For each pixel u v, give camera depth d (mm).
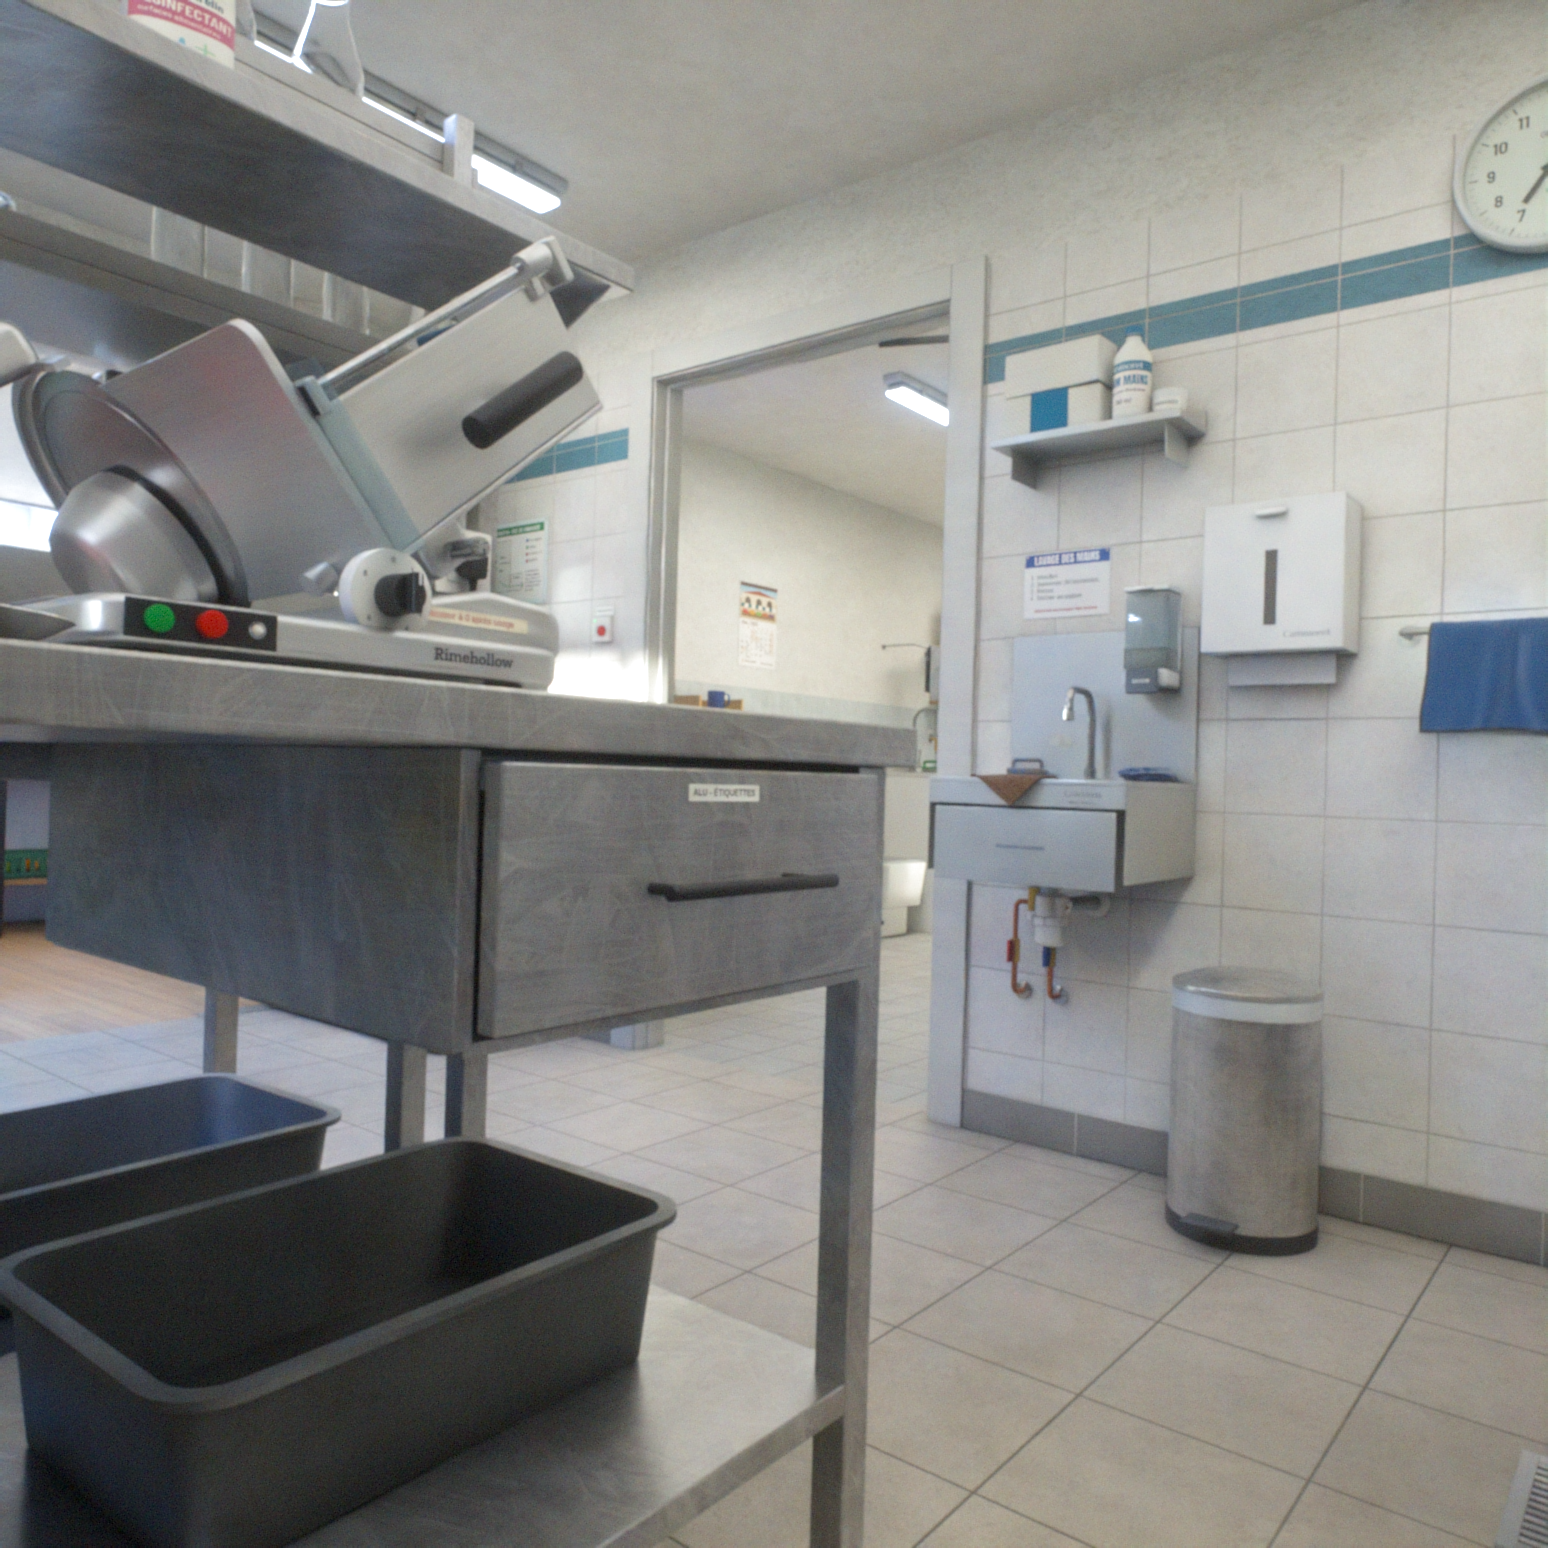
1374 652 2347
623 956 855
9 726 574
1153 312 2646
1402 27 2341
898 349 4380
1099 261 2729
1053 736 2758
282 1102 1738
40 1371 963
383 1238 1299
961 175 2964
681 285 3565
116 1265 1083
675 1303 1309
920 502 6764
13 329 955
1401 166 2337
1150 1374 1706
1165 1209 2324
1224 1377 1704
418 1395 961
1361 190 2382
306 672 659
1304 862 2420
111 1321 1075
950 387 2956
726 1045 3713
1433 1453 1523
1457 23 2281
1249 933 2485
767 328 3334
